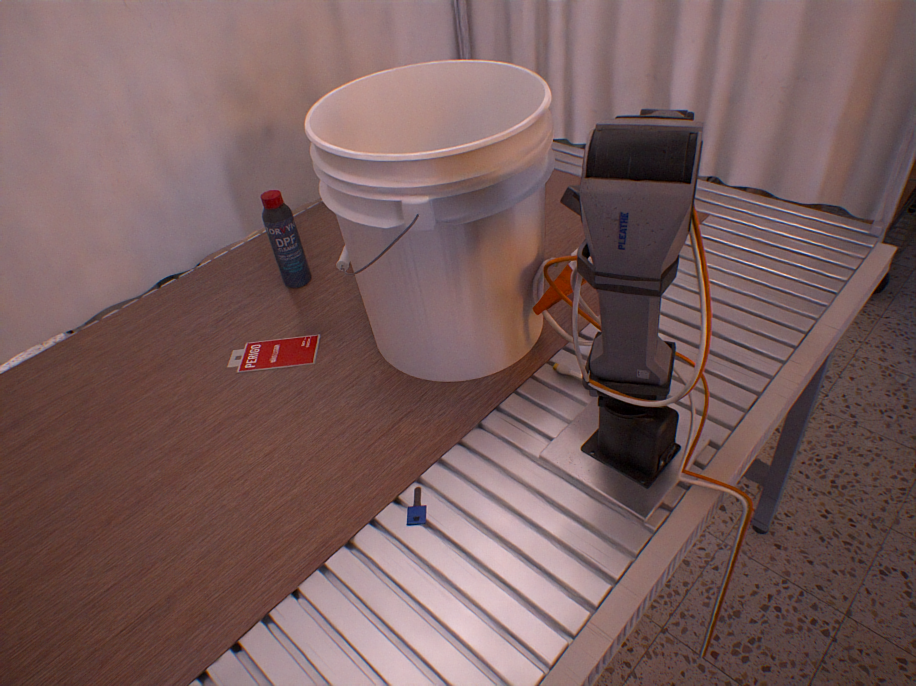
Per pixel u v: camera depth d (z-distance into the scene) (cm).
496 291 83.0
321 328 104.8
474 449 83.0
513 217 77.6
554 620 65.0
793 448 144.1
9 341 107.1
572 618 64.8
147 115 108.6
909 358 208.4
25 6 91.2
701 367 51.3
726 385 86.4
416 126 95.4
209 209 123.5
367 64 137.1
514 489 77.4
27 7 91.4
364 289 88.1
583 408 86.0
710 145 125.4
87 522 80.1
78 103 100.8
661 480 75.0
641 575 67.8
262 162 127.7
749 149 120.1
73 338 110.1
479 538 72.8
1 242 100.3
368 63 137.1
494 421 86.0
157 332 108.8
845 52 100.8
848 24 98.4
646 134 47.0
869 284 99.5
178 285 119.3
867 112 105.1
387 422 87.5
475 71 89.5
